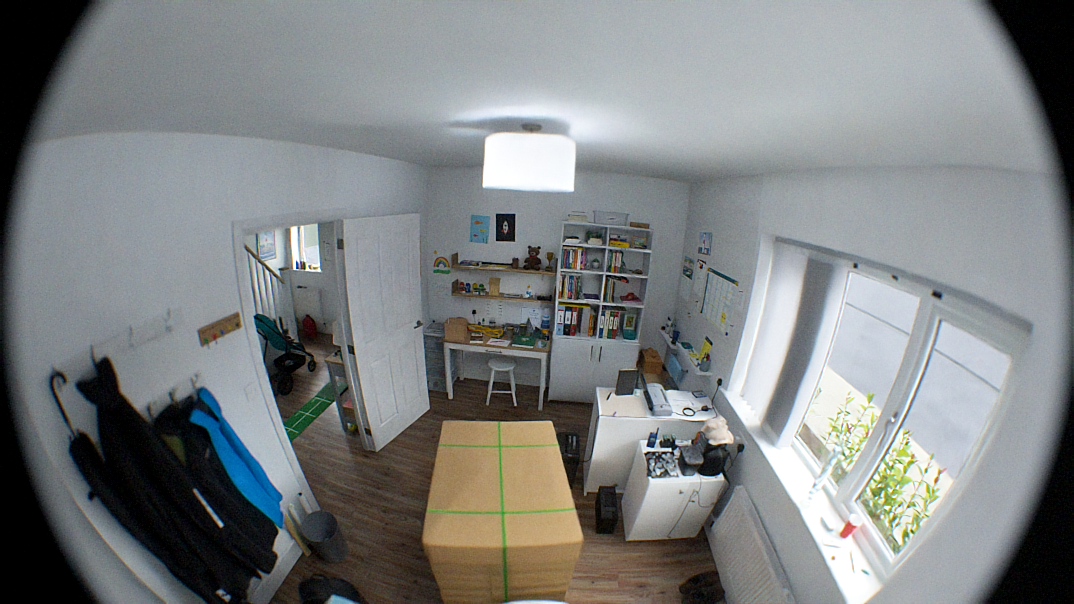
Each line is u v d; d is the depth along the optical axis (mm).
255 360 1299
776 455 1414
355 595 1022
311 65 566
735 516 1481
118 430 399
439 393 3612
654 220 3303
